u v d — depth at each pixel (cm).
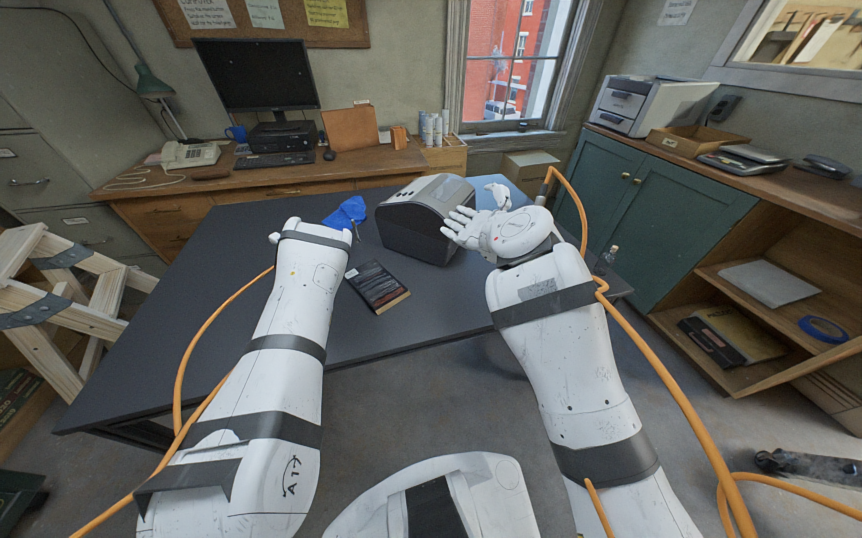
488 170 232.5
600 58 192.5
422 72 171.0
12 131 95.7
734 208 100.9
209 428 21.0
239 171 126.5
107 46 130.7
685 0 143.0
